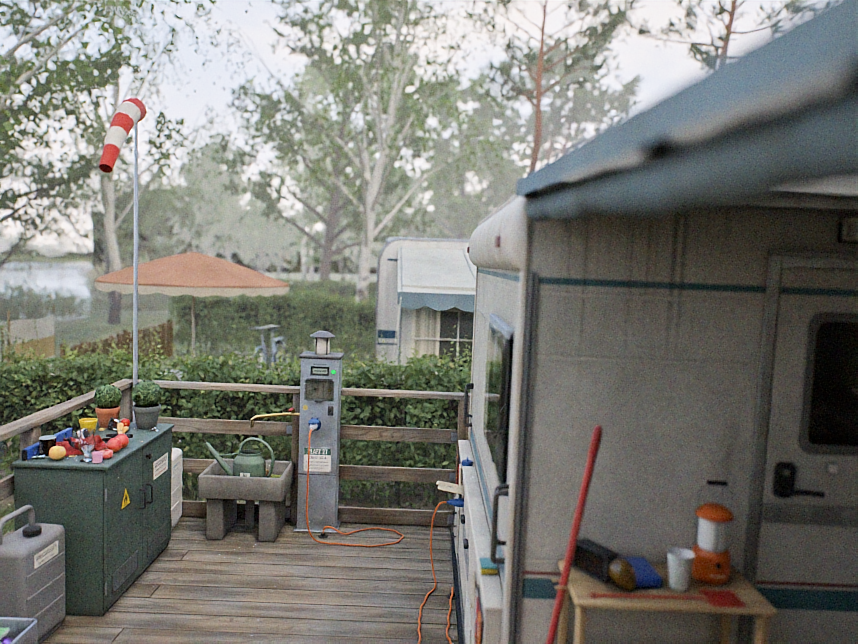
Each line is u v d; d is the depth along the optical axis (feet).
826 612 7.686
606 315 7.417
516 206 7.349
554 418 7.514
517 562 7.621
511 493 7.548
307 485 14.035
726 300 7.395
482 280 13.208
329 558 13.537
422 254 30.607
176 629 10.787
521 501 7.561
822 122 1.724
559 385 7.483
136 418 13.108
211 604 11.589
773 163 2.016
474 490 11.606
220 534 14.162
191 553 13.511
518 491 7.558
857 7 1.442
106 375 20.579
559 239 7.348
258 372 20.448
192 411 20.128
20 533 10.252
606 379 7.477
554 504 7.597
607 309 7.412
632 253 7.360
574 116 163.164
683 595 6.864
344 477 15.279
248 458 14.291
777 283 7.366
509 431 8.103
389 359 32.227
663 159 3.026
